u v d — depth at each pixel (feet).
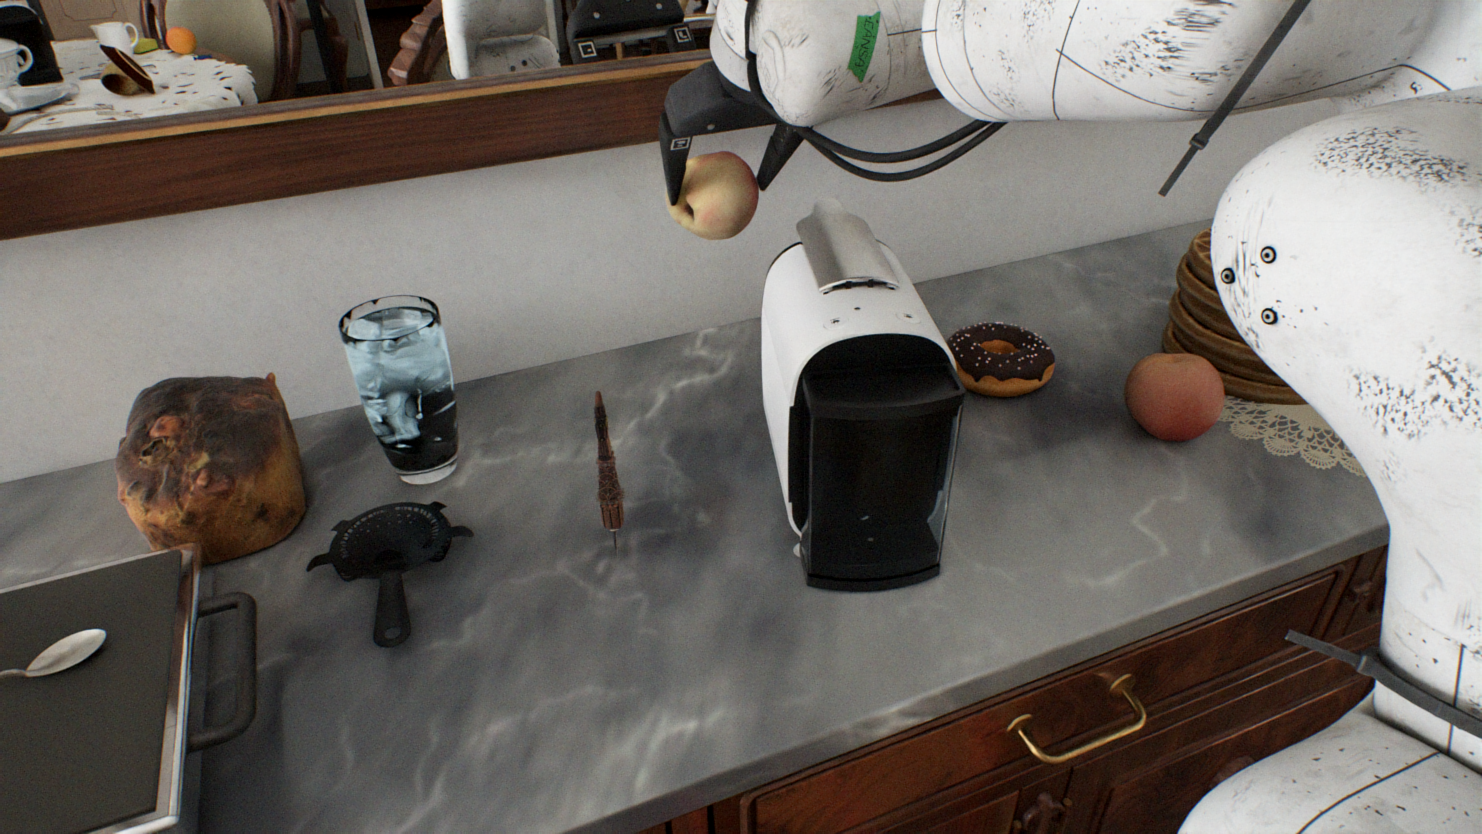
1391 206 0.770
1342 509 2.486
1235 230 0.891
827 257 2.303
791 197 3.261
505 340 3.122
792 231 3.334
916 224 3.529
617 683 2.061
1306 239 0.819
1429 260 0.751
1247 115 3.897
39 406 2.667
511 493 2.621
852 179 3.319
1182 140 3.829
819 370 2.087
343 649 2.160
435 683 2.072
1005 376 2.879
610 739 1.941
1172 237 3.943
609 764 1.892
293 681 2.086
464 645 2.162
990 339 3.058
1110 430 2.806
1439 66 1.101
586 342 3.244
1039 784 2.662
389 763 1.905
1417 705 0.899
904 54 1.774
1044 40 1.172
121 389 2.730
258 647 2.171
